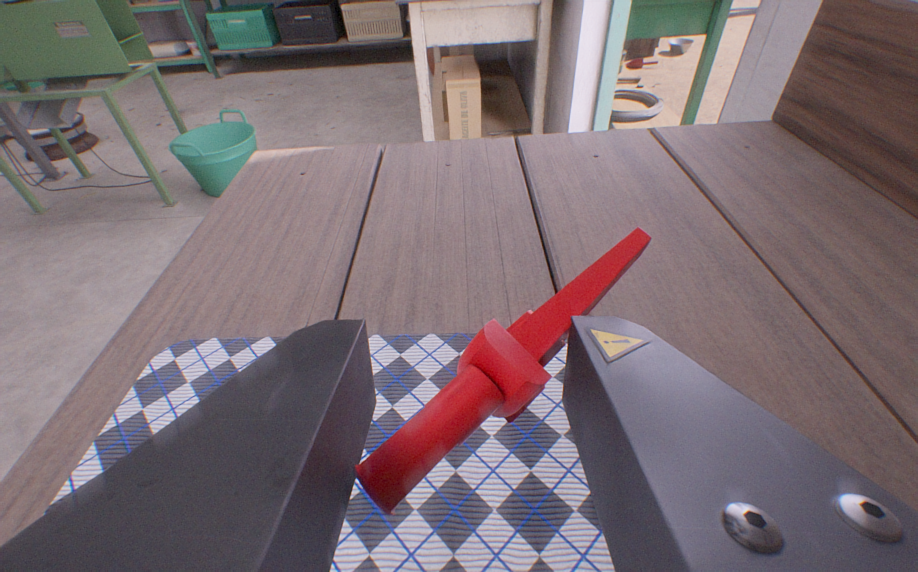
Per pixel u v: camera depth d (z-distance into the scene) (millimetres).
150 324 334
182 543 51
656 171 466
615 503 70
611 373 79
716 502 54
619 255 108
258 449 64
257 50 3873
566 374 104
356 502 221
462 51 2816
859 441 234
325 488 70
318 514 67
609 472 73
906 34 376
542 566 195
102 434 259
